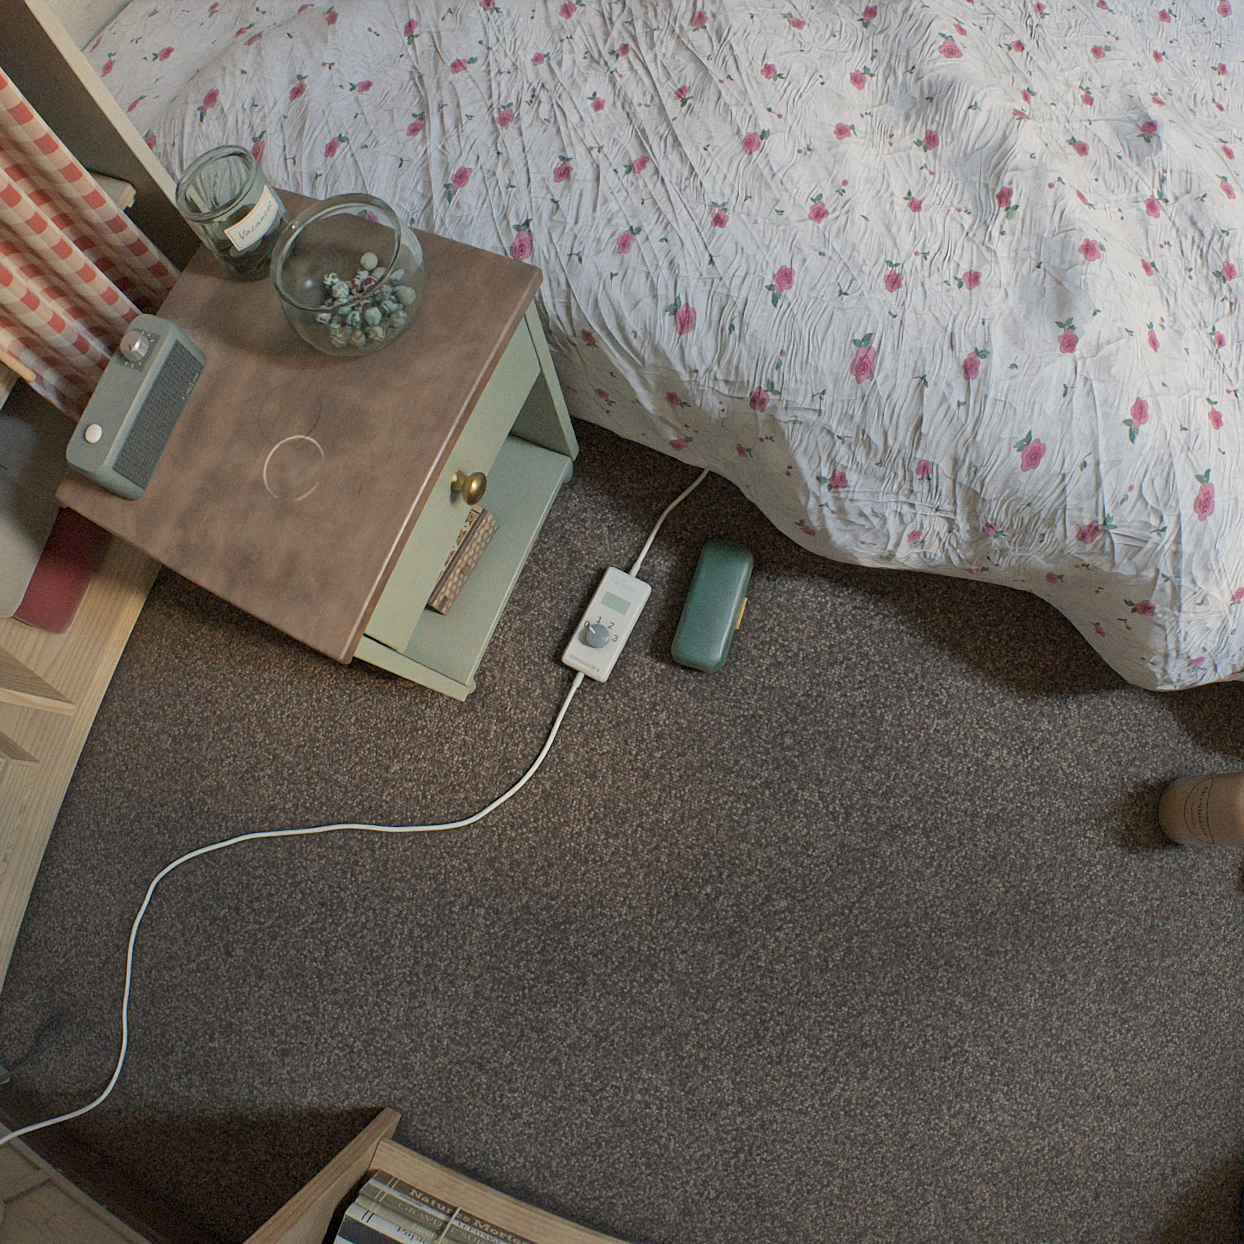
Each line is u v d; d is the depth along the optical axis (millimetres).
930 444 773
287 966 927
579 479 1138
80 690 995
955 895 967
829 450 822
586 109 854
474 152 833
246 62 832
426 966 936
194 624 1069
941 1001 924
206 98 829
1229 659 808
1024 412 734
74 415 802
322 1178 648
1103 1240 796
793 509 893
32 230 606
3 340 695
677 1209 836
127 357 594
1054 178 768
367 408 657
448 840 988
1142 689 1046
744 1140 868
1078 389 729
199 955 925
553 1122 874
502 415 772
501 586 1004
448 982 930
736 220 800
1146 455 723
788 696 1049
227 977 917
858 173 814
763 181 811
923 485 811
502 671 1057
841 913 963
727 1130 873
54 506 906
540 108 856
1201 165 810
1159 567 743
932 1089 886
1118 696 1044
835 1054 904
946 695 1048
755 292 783
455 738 1029
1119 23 916
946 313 771
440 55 870
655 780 1016
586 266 807
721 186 812
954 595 1089
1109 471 728
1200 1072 871
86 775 995
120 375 596
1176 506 718
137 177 777
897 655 1065
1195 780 942
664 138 830
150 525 625
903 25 840
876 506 838
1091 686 1049
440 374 666
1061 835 988
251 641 1064
